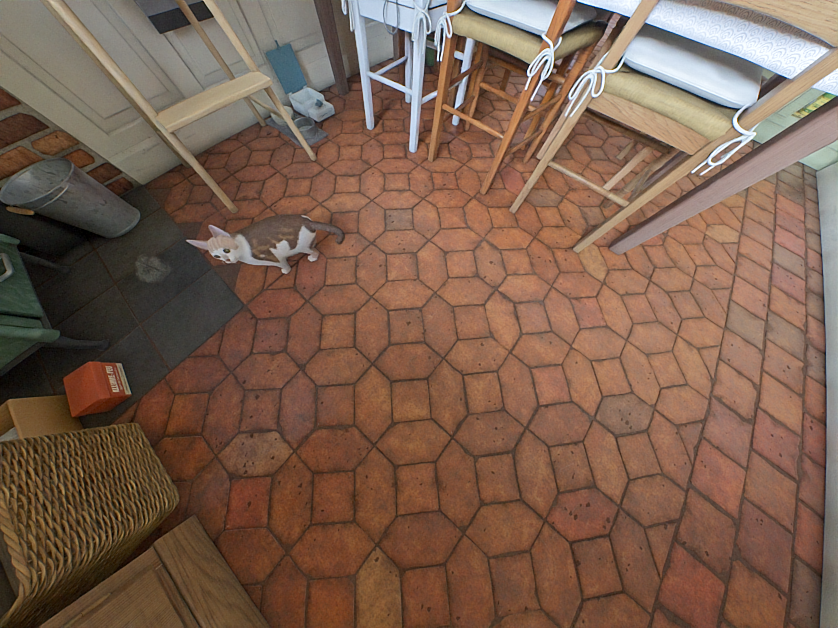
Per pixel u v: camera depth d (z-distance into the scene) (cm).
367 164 91.9
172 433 52.3
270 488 49.4
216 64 79.1
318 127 101.3
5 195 54.9
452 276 72.6
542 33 46.8
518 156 98.1
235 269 71.0
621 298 72.3
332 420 55.4
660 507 50.0
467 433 55.4
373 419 55.9
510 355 63.5
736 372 63.9
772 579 45.0
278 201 82.6
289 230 55.6
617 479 52.2
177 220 77.8
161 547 38.0
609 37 58.8
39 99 55.6
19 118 54.9
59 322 61.6
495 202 86.1
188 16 60.4
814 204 97.5
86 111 63.5
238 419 54.4
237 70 85.2
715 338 67.7
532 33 50.4
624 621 42.0
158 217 78.1
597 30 53.0
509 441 55.0
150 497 43.1
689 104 38.8
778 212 93.5
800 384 62.8
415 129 86.3
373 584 43.5
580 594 43.9
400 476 51.3
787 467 53.8
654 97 40.7
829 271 79.1
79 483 36.4
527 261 76.0
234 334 62.6
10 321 42.7
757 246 84.5
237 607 38.9
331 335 63.8
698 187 53.1
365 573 44.1
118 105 67.4
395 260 74.1
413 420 56.4
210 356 60.2
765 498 51.1
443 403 58.1
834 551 45.7
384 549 45.8
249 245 52.3
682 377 62.5
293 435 53.7
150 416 53.4
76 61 56.6
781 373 64.0
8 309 43.0
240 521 46.4
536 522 48.5
